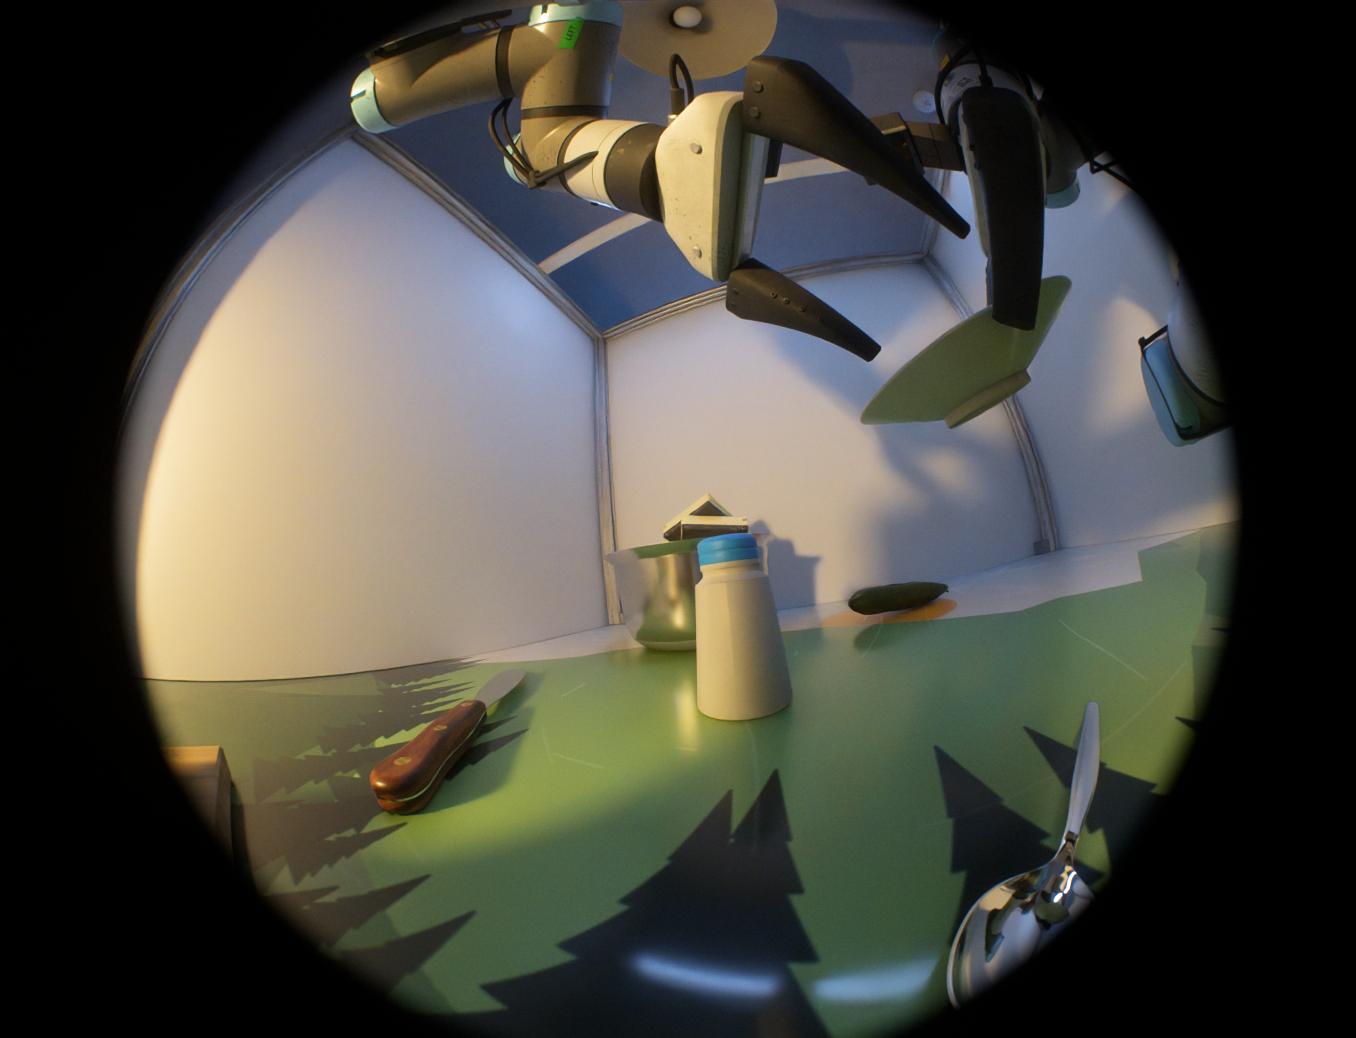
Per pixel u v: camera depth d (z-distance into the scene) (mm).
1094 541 261
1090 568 178
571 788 99
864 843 50
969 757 65
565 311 737
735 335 737
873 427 588
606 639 504
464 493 424
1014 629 152
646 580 352
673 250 1231
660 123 593
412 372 342
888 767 81
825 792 80
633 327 852
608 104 98
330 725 101
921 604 339
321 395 214
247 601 120
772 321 163
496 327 508
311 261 152
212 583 85
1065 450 317
